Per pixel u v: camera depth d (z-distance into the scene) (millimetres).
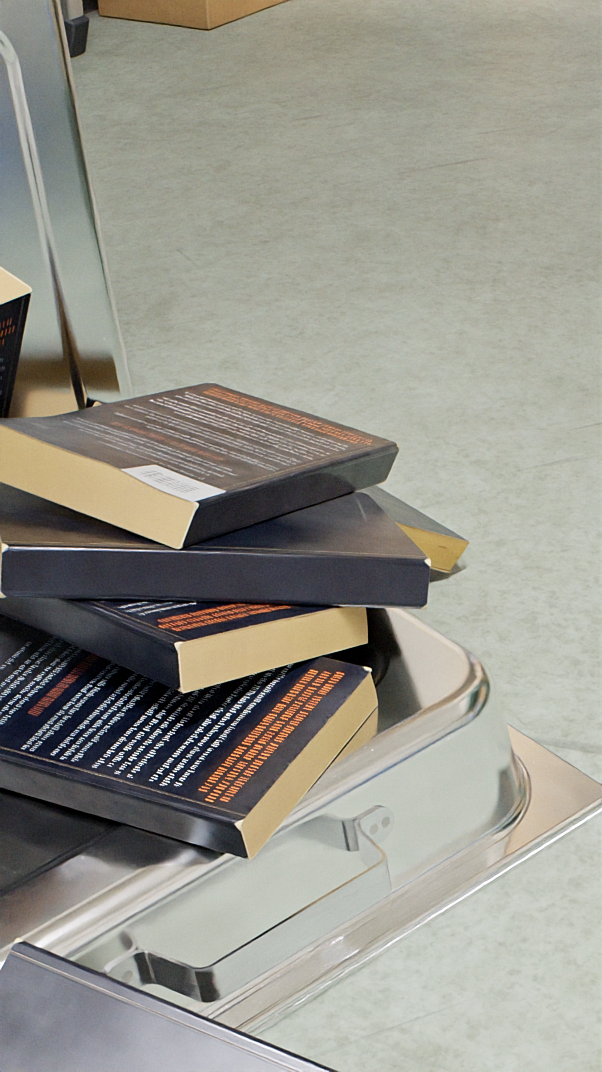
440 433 1093
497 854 810
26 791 734
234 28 1734
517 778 831
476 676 791
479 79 1588
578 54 1645
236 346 1185
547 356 1166
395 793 767
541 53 1647
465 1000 757
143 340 1196
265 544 756
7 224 829
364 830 761
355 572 759
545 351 1172
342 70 1616
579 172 1409
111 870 704
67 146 828
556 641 936
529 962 772
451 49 1659
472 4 1779
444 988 762
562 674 915
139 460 754
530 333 1191
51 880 701
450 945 780
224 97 1567
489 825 814
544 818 827
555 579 977
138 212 1366
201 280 1265
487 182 1393
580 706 897
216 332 1201
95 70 1649
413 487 1047
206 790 703
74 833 724
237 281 1262
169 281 1266
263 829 708
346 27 1723
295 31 1718
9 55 787
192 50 1682
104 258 873
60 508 768
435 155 1440
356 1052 738
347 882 722
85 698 750
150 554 730
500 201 1363
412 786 772
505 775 814
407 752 764
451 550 962
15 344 737
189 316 1221
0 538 719
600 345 1178
